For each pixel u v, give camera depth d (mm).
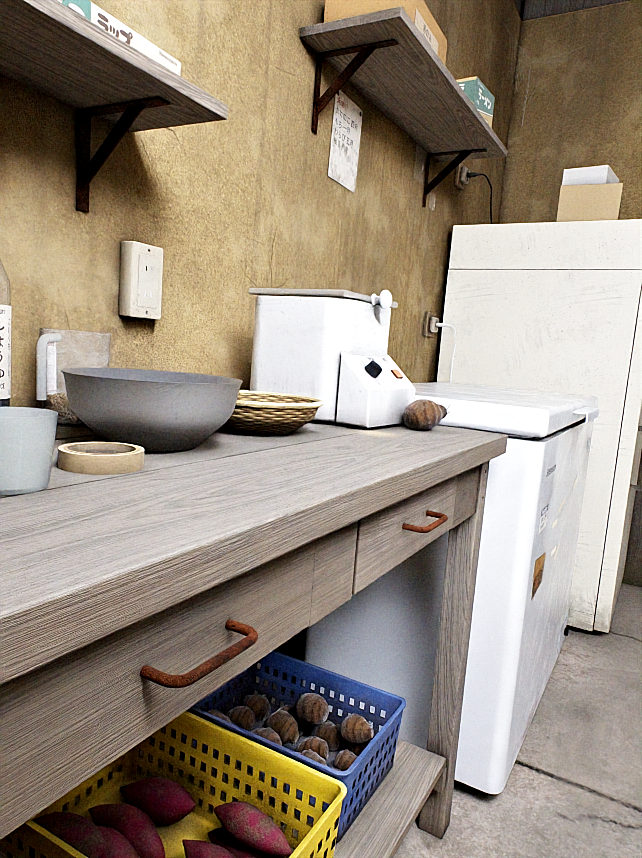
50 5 651
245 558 456
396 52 1403
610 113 2674
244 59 1225
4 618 290
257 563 471
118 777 1061
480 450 1003
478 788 1311
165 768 1034
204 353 1234
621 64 2641
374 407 1062
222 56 1170
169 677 405
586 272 2093
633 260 2022
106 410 663
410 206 2019
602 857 1216
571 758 1510
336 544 653
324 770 951
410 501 827
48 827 819
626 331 2047
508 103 2814
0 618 288
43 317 914
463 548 1157
